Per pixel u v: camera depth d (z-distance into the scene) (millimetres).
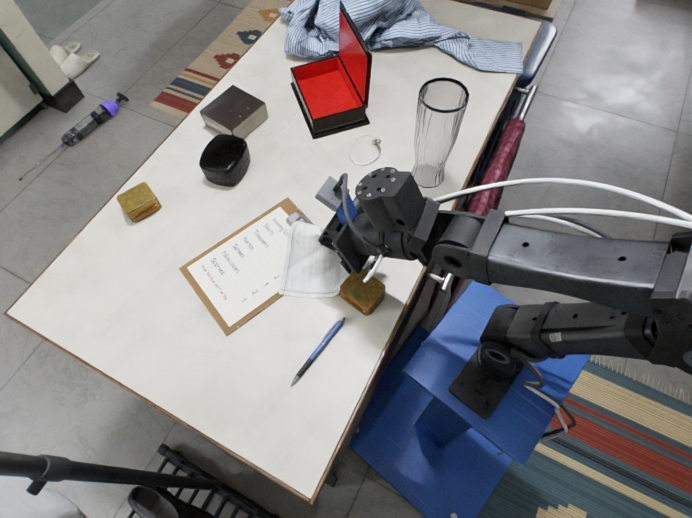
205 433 665
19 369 1503
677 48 2107
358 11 986
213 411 680
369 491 1269
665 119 1894
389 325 733
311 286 773
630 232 1635
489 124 939
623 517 1202
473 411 707
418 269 780
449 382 731
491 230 490
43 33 2440
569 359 738
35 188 1894
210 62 2236
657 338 404
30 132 2064
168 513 1115
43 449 1373
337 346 720
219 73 2190
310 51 1041
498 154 1015
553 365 735
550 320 552
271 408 678
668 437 1292
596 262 421
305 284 774
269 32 1134
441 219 572
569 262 435
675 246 404
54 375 1486
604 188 457
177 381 706
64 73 2200
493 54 1039
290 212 852
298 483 626
